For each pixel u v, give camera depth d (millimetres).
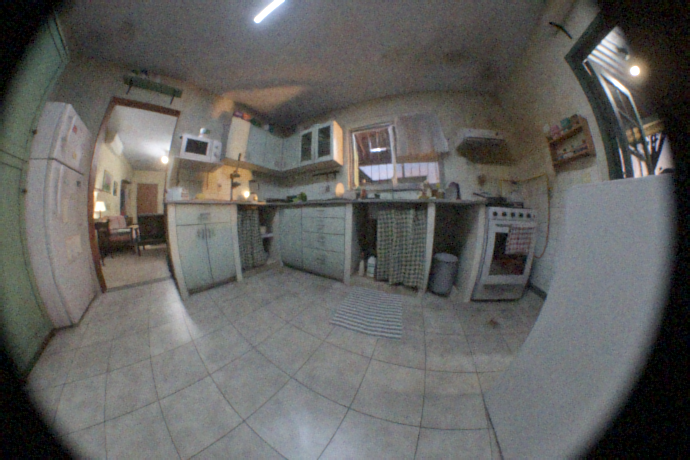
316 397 332
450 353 427
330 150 1736
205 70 779
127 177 1810
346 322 847
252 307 946
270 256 2015
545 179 398
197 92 993
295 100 1740
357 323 831
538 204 530
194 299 848
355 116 1831
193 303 794
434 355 456
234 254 1309
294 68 1125
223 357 443
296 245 1720
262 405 257
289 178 2544
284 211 1794
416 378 360
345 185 1996
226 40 526
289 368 477
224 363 410
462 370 297
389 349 580
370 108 1701
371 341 662
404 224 1146
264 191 2290
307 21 529
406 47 706
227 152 1386
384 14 400
